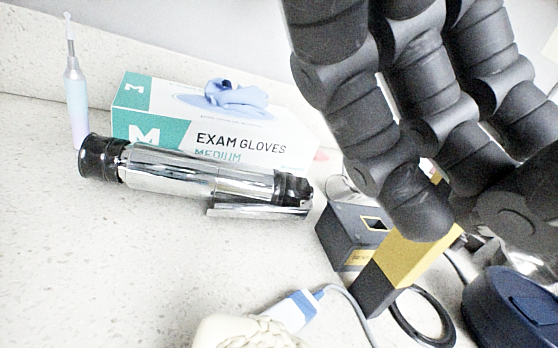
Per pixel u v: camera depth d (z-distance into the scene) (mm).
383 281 192
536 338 186
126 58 320
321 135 502
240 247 228
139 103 252
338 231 244
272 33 381
